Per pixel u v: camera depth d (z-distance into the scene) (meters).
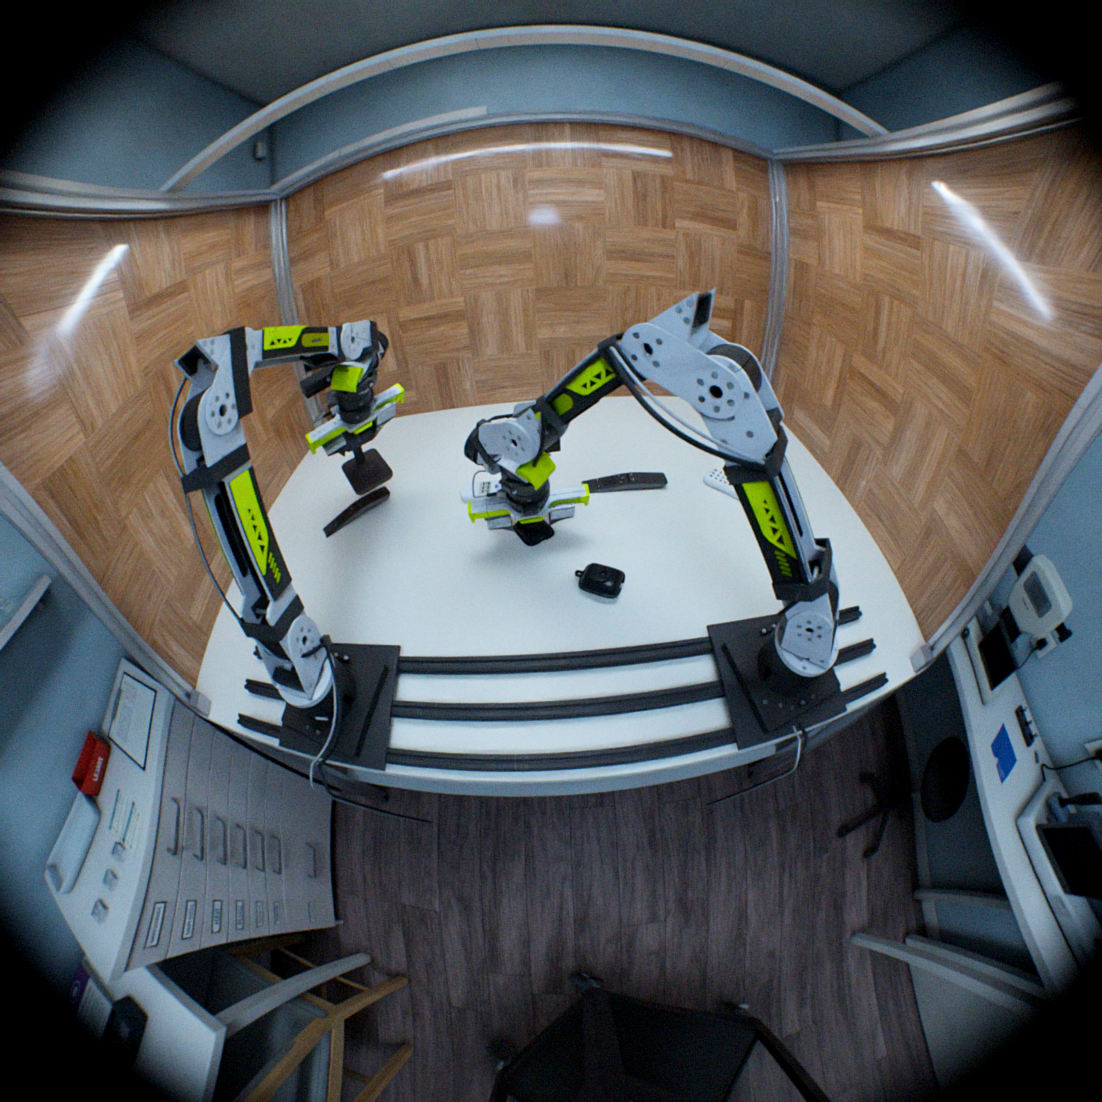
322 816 0.850
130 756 0.224
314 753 0.373
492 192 0.610
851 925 0.355
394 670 0.472
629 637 0.529
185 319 0.331
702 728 0.424
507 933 0.687
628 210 0.660
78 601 0.249
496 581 0.610
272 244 0.524
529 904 0.792
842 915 0.420
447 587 0.605
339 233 0.607
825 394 0.734
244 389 0.235
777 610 0.537
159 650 0.339
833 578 0.340
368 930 0.584
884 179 0.169
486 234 0.701
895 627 0.473
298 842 0.649
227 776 0.497
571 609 0.568
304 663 0.344
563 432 0.465
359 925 0.592
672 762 0.397
